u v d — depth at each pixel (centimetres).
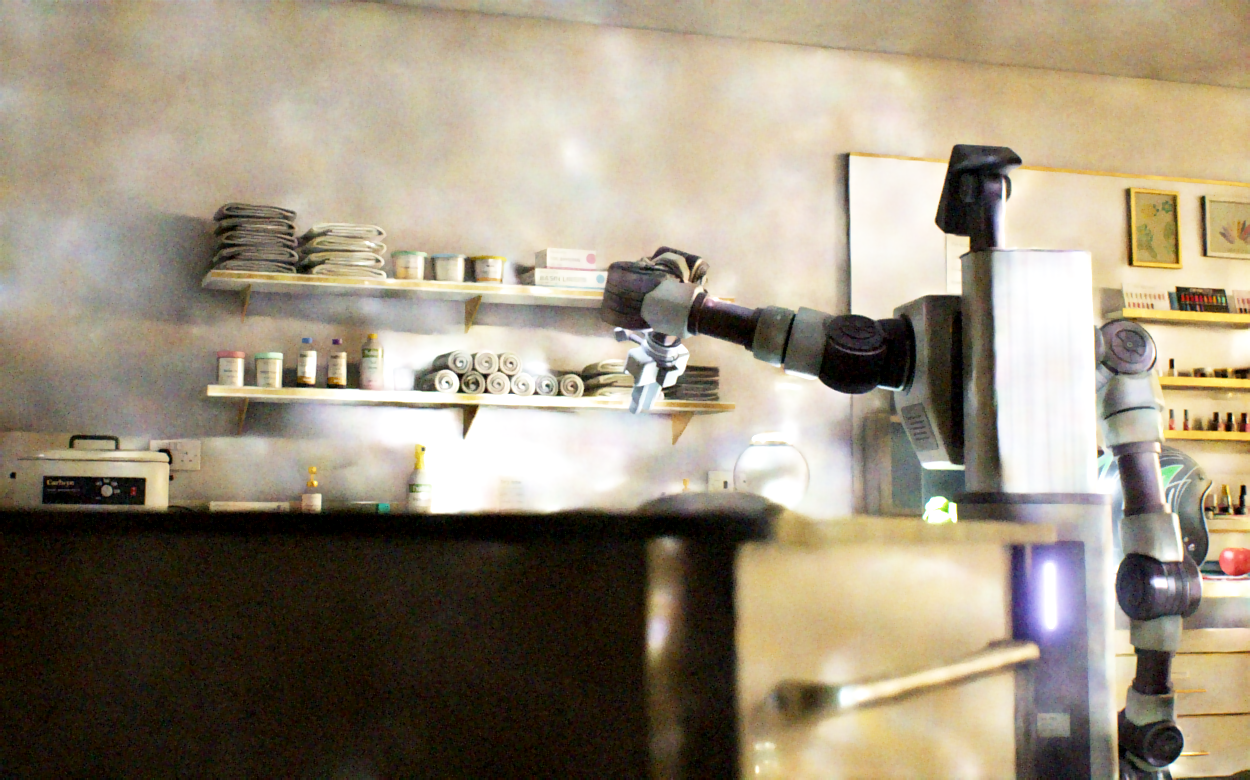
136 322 515.5
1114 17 558.3
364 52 546.3
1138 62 612.0
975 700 85.0
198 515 65.1
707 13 557.6
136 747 67.1
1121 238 621.0
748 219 579.9
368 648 62.8
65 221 512.7
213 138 528.8
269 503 504.9
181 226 522.8
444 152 550.5
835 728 66.5
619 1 545.6
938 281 596.5
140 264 517.8
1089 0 540.5
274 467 522.8
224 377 504.3
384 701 62.2
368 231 520.8
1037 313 249.8
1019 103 617.2
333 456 528.6
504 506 531.2
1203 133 639.7
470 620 61.0
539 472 547.8
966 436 252.4
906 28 572.5
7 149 510.0
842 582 68.1
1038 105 619.5
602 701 58.3
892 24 568.1
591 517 57.6
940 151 605.2
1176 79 634.7
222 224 506.8
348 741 62.7
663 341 303.2
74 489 462.7
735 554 56.8
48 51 516.9
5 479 499.2
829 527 60.4
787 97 589.5
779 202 584.1
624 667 58.1
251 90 534.0
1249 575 349.4
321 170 537.8
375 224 541.0
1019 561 93.0
